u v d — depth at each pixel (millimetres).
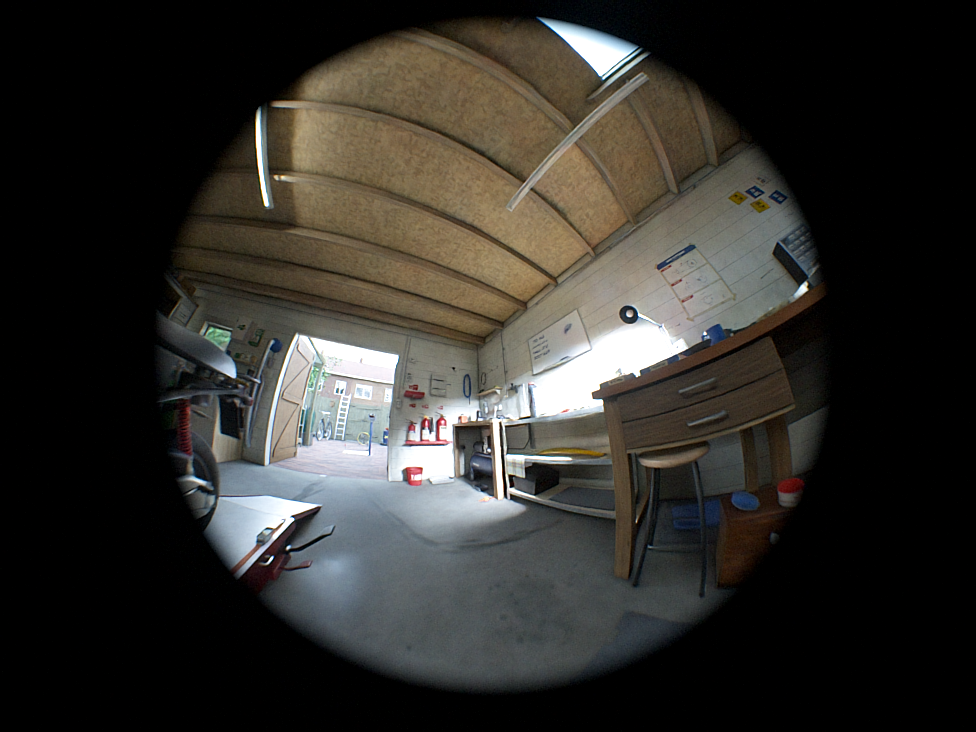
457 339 3383
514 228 1431
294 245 984
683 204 674
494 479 1517
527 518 979
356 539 510
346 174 661
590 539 576
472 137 657
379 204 1008
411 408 2390
